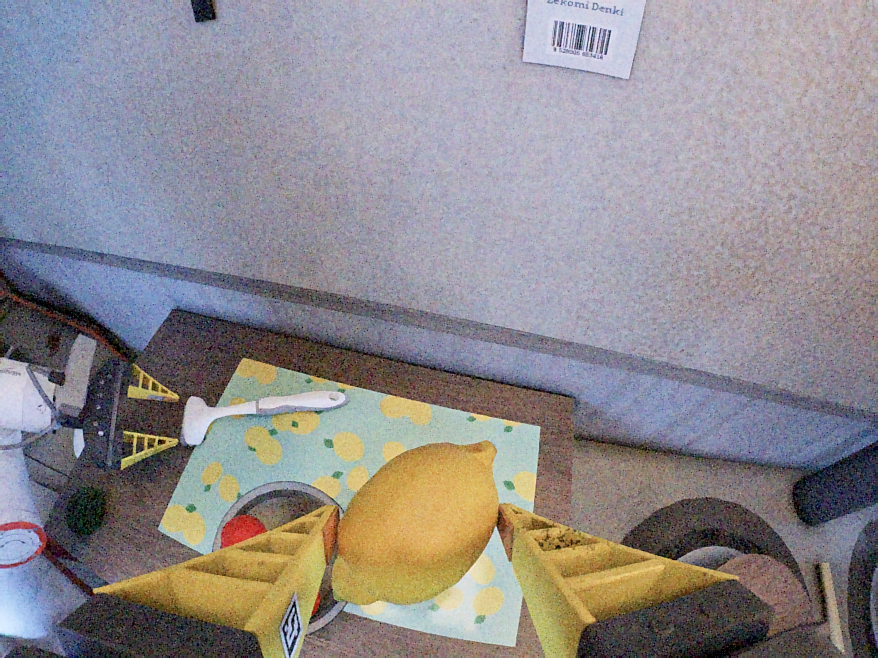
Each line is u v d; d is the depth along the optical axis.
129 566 0.308
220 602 0.061
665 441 0.566
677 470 0.574
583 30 0.174
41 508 0.573
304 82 0.237
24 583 0.308
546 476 0.431
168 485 0.379
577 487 0.556
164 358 0.495
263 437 0.433
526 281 0.360
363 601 0.098
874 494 0.347
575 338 0.409
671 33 0.159
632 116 0.211
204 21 0.196
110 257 0.480
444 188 0.297
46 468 0.600
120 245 0.450
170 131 0.283
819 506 0.454
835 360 0.318
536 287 0.363
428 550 0.093
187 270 0.463
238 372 0.489
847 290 0.244
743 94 0.169
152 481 0.378
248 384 0.478
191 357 0.500
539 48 0.191
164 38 0.205
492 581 0.349
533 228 0.309
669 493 0.547
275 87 0.242
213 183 0.332
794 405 0.405
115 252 0.469
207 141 0.290
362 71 0.226
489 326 0.424
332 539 0.106
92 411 0.310
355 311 0.456
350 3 0.186
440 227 0.330
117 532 0.329
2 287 0.707
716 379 0.404
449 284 0.387
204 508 0.368
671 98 0.192
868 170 0.160
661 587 0.067
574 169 0.256
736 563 0.387
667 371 0.415
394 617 0.321
